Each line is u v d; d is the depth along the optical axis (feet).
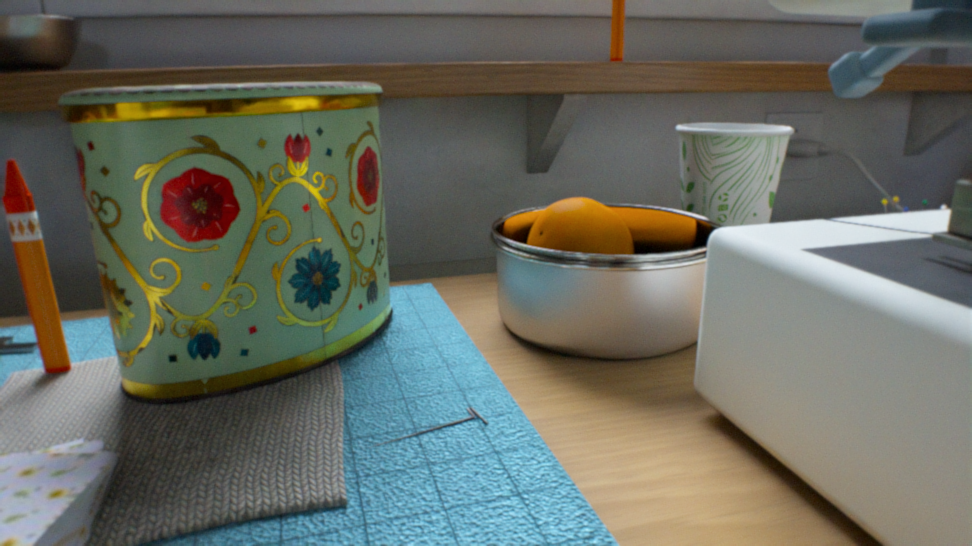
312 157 0.866
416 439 0.760
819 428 0.650
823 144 2.426
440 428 0.783
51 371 0.927
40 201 1.939
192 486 0.659
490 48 2.239
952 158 2.839
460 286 1.478
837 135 2.634
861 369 0.589
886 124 2.685
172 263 0.785
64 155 1.920
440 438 0.761
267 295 0.856
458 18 2.181
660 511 0.690
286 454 0.717
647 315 1.023
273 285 0.859
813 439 0.660
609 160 2.398
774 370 0.713
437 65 1.662
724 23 2.439
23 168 1.899
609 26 2.326
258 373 0.874
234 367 0.854
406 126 2.167
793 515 0.676
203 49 2.005
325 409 0.818
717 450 0.802
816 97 2.553
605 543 0.580
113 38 1.929
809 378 0.658
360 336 1.011
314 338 0.924
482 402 0.846
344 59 2.125
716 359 0.823
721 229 0.811
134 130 0.730
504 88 1.724
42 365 0.976
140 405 0.832
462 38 2.204
